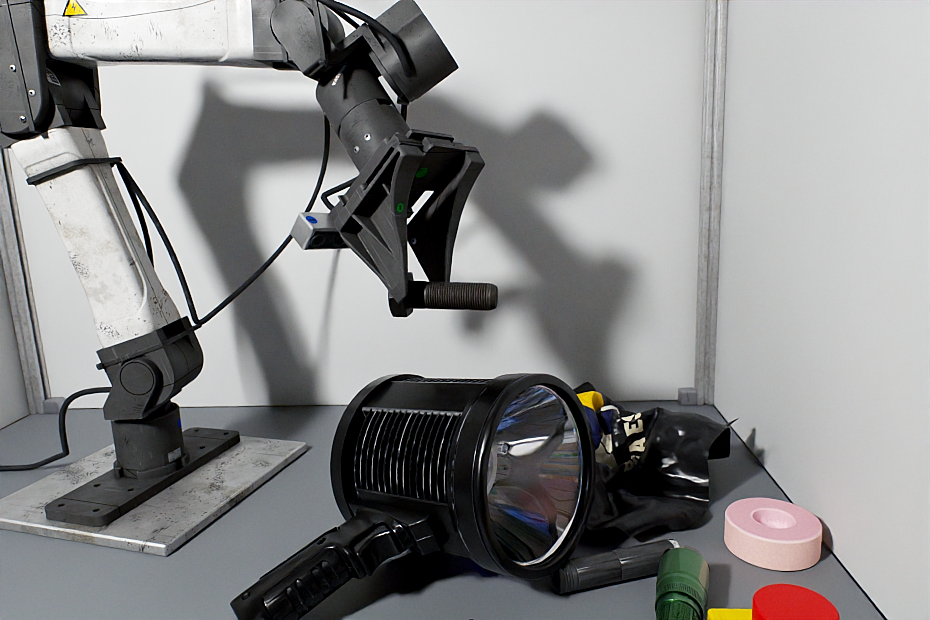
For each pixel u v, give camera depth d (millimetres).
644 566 500
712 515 592
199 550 571
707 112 781
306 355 900
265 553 562
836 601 473
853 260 485
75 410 934
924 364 402
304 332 894
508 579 513
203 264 884
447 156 564
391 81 588
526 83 808
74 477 696
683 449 613
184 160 858
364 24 573
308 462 735
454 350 884
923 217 400
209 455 722
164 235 678
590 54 796
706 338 841
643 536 564
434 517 461
